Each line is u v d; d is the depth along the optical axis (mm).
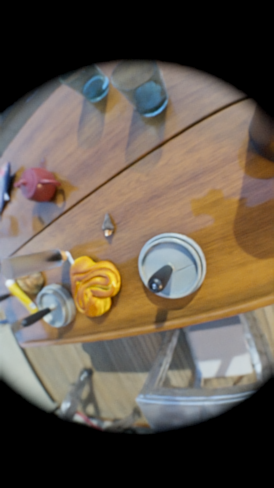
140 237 360
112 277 373
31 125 453
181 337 1110
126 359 1334
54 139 420
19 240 538
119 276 387
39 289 511
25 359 2018
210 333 781
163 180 322
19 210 518
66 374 1736
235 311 286
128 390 1385
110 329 435
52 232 465
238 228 283
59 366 1764
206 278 318
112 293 373
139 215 353
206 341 793
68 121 394
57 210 445
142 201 346
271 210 257
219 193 286
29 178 382
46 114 423
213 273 312
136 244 366
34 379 1933
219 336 764
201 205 302
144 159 330
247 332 798
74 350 1594
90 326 463
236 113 250
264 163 249
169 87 287
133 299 391
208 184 291
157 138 313
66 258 432
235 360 743
